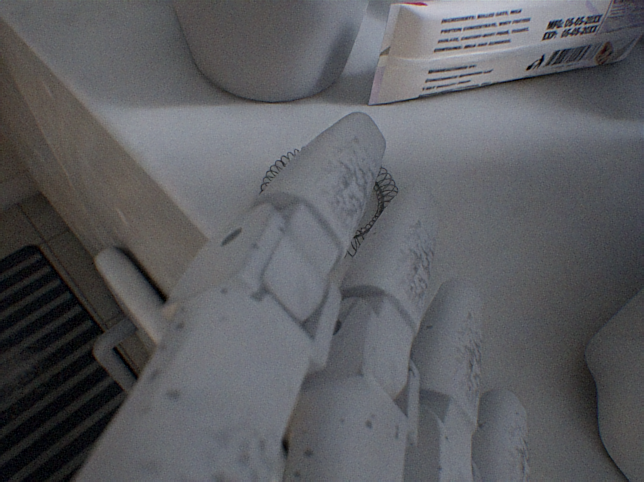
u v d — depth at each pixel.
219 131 0.177
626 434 0.108
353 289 0.069
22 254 1.150
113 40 0.204
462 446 0.070
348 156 0.066
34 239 1.182
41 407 0.950
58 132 0.296
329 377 0.055
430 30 0.166
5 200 1.208
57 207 1.080
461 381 0.073
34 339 1.030
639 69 0.231
